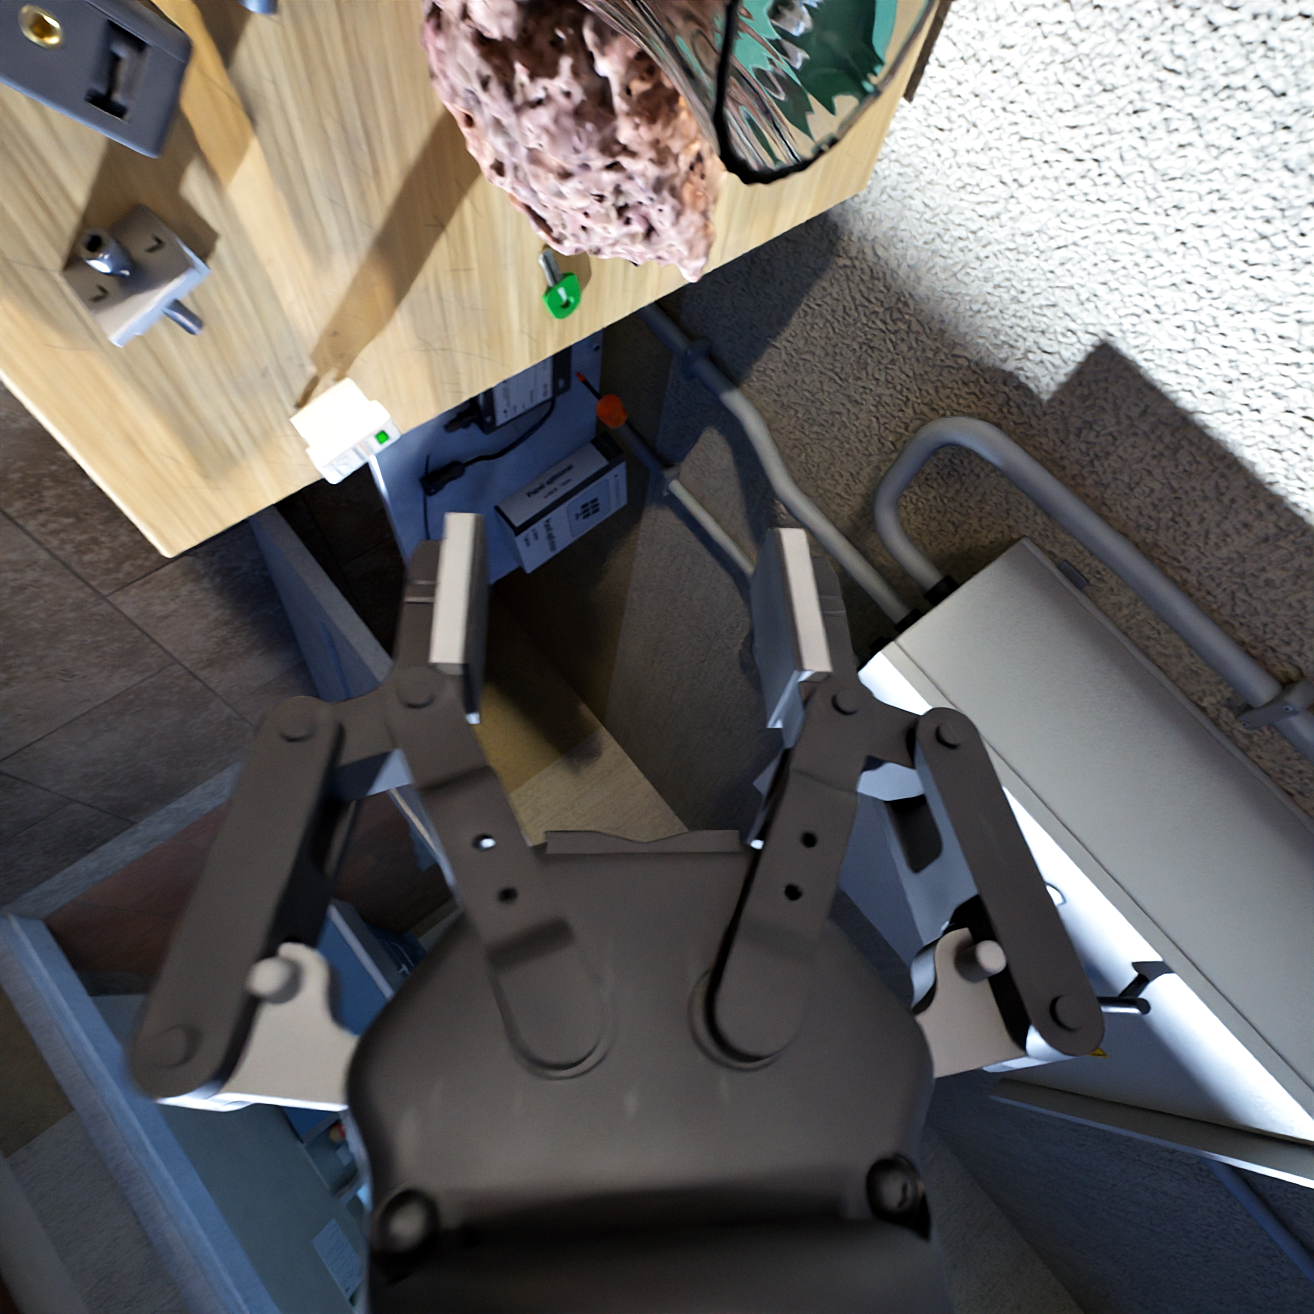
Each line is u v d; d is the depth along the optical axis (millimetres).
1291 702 589
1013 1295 2060
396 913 5421
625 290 508
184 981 105
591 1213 97
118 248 276
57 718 1617
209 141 287
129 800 2042
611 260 476
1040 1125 1543
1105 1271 1747
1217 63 441
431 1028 107
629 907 119
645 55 253
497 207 391
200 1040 102
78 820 1961
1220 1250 1262
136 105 221
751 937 110
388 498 932
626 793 2369
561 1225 95
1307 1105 585
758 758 1577
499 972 104
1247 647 622
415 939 6215
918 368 713
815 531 876
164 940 2978
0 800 1706
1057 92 505
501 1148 101
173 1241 1860
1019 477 653
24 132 253
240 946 108
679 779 2112
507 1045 107
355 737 131
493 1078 105
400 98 319
